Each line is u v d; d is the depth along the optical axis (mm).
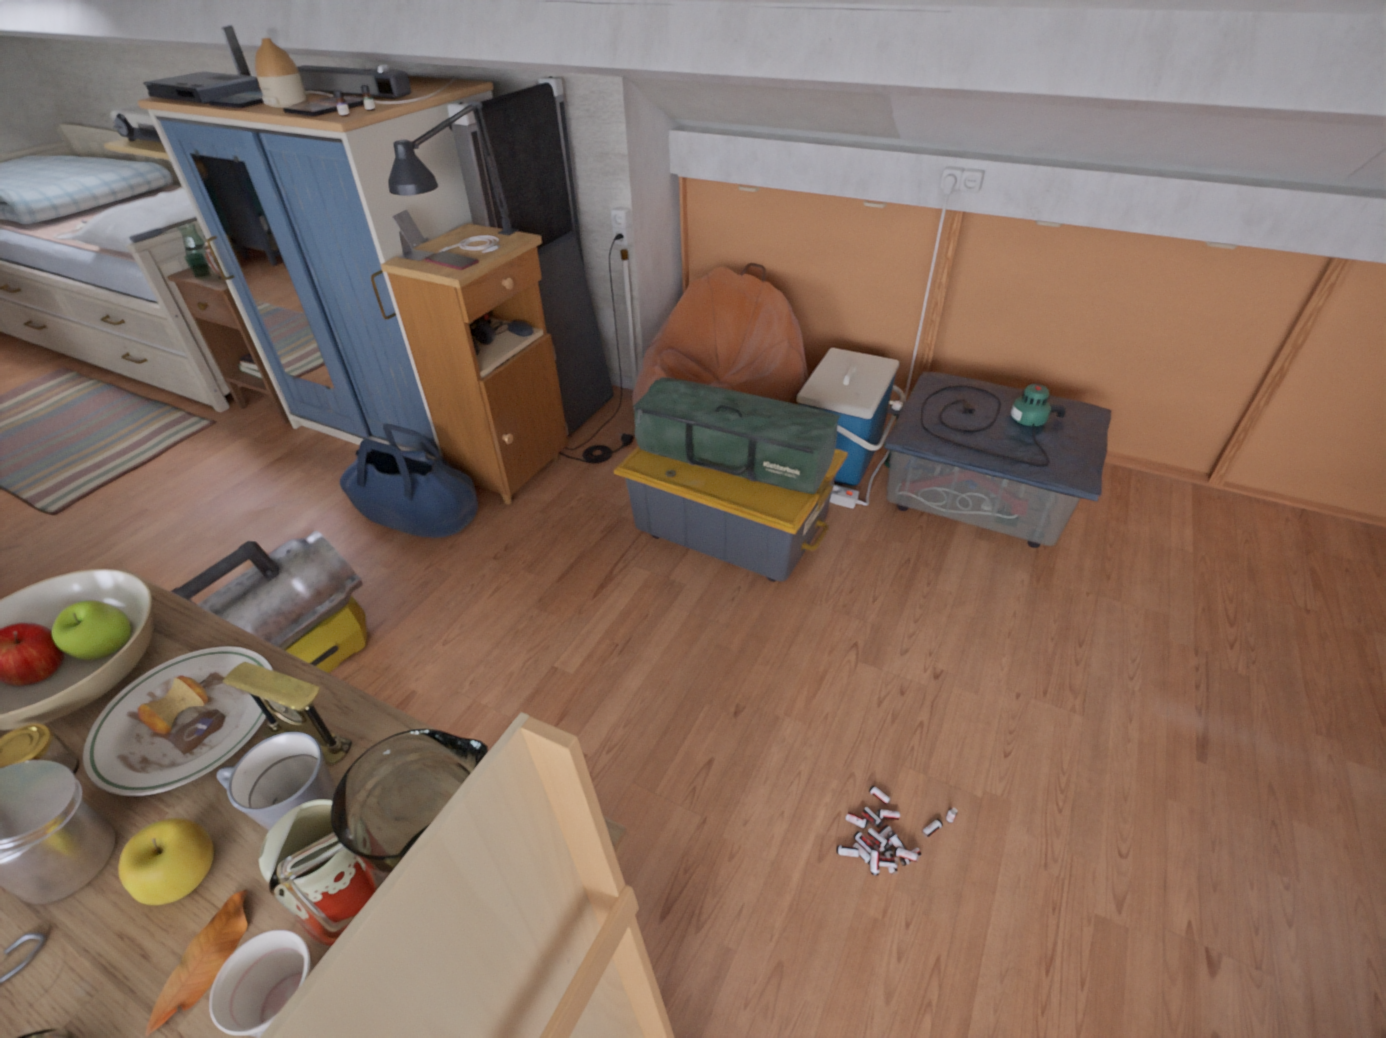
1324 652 1996
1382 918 1479
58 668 893
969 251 2553
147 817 748
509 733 498
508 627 2142
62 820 654
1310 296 2155
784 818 1673
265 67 1999
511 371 2320
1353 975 1403
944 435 2251
